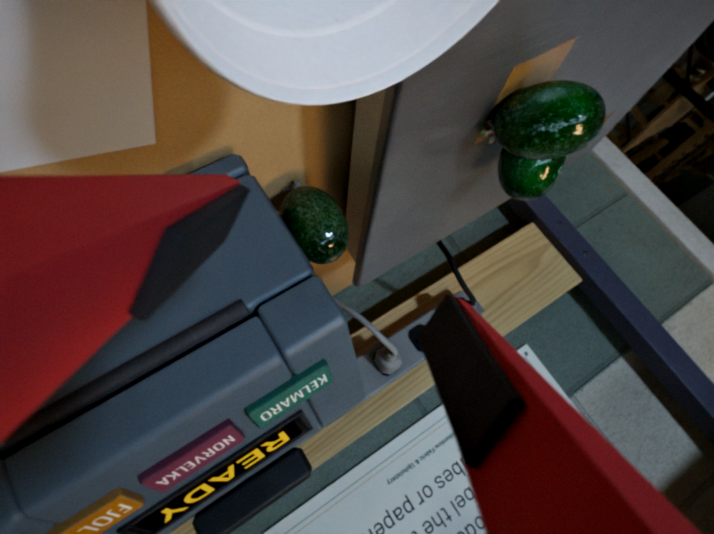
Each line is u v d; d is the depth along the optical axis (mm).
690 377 596
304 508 558
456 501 574
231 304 207
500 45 205
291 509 560
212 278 211
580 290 709
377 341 602
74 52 156
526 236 683
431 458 592
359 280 430
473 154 309
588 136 241
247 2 82
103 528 199
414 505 568
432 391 630
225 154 251
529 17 199
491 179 390
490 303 635
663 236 760
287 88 80
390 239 367
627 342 646
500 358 57
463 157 302
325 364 218
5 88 153
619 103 424
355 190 339
